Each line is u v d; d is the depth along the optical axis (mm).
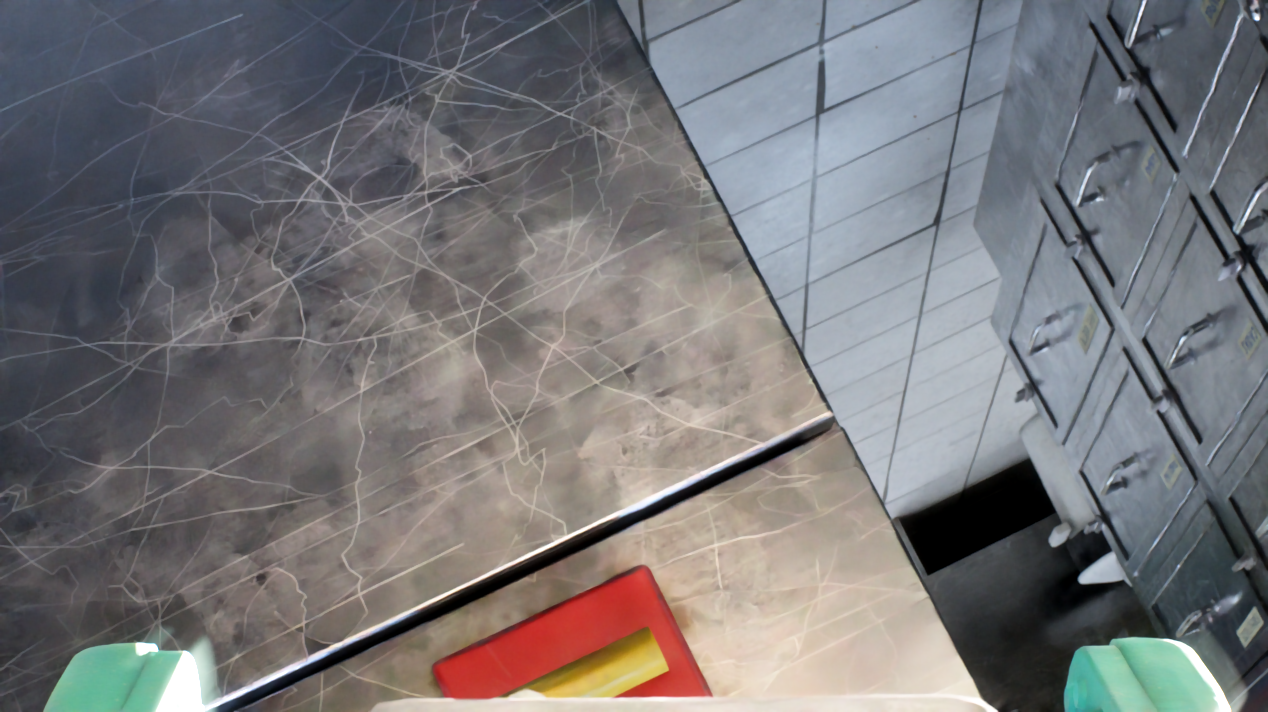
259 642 1210
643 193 1269
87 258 1271
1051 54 3189
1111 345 3337
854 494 1230
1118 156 2947
